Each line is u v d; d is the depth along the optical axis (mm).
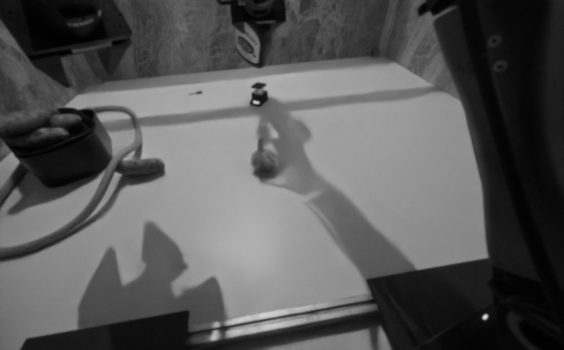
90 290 325
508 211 155
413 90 751
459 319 258
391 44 962
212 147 567
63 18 203
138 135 593
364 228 379
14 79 625
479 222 377
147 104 766
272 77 892
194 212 420
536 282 157
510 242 160
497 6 126
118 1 782
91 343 257
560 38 124
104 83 929
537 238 123
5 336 288
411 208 404
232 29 885
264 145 563
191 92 822
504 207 156
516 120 136
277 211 413
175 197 449
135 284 328
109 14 256
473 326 231
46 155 443
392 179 458
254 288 317
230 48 928
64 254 369
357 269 330
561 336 137
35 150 451
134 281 332
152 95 818
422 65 811
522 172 141
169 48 897
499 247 168
